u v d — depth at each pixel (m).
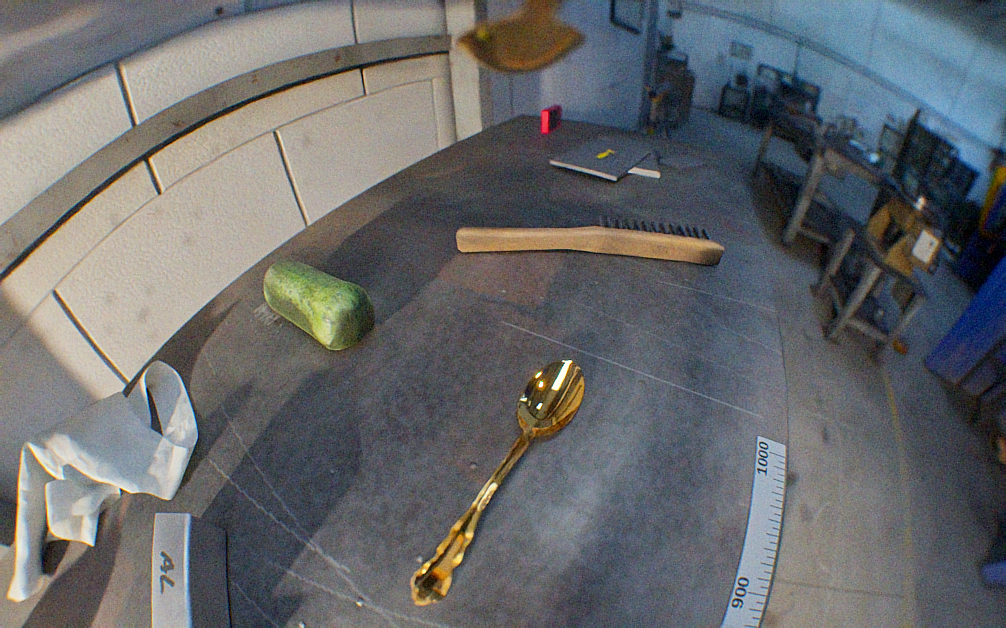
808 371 1.197
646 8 2.425
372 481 0.187
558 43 0.066
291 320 0.263
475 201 0.443
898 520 0.571
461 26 0.576
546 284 0.312
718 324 0.268
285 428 0.211
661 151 0.623
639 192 0.461
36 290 0.131
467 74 0.658
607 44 1.656
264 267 0.364
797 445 0.963
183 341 0.277
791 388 1.148
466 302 0.299
